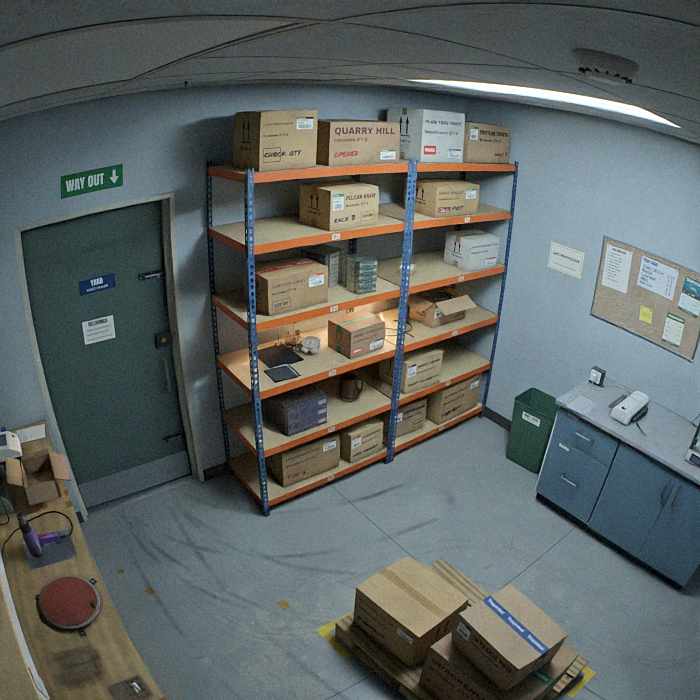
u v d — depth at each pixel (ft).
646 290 10.349
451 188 11.230
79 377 9.754
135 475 11.477
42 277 8.480
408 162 10.075
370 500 12.186
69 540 6.480
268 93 9.554
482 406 15.246
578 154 10.780
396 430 13.616
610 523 10.255
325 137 9.030
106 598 5.687
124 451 11.073
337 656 8.219
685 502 8.551
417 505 12.070
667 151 8.871
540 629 6.050
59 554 6.183
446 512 11.861
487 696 5.901
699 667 6.765
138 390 10.786
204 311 10.765
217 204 9.976
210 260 10.212
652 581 9.382
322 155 9.238
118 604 8.624
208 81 7.298
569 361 12.664
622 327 11.114
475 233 13.015
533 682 5.928
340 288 11.198
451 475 13.086
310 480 12.102
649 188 9.572
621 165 9.959
